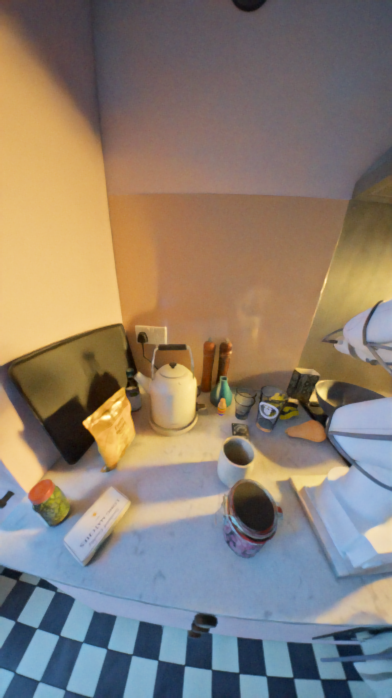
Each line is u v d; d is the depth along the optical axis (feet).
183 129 1.456
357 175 1.455
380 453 0.531
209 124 1.424
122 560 0.850
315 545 0.927
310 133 1.374
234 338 2.254
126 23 1.168
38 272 1.100
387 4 0.966
